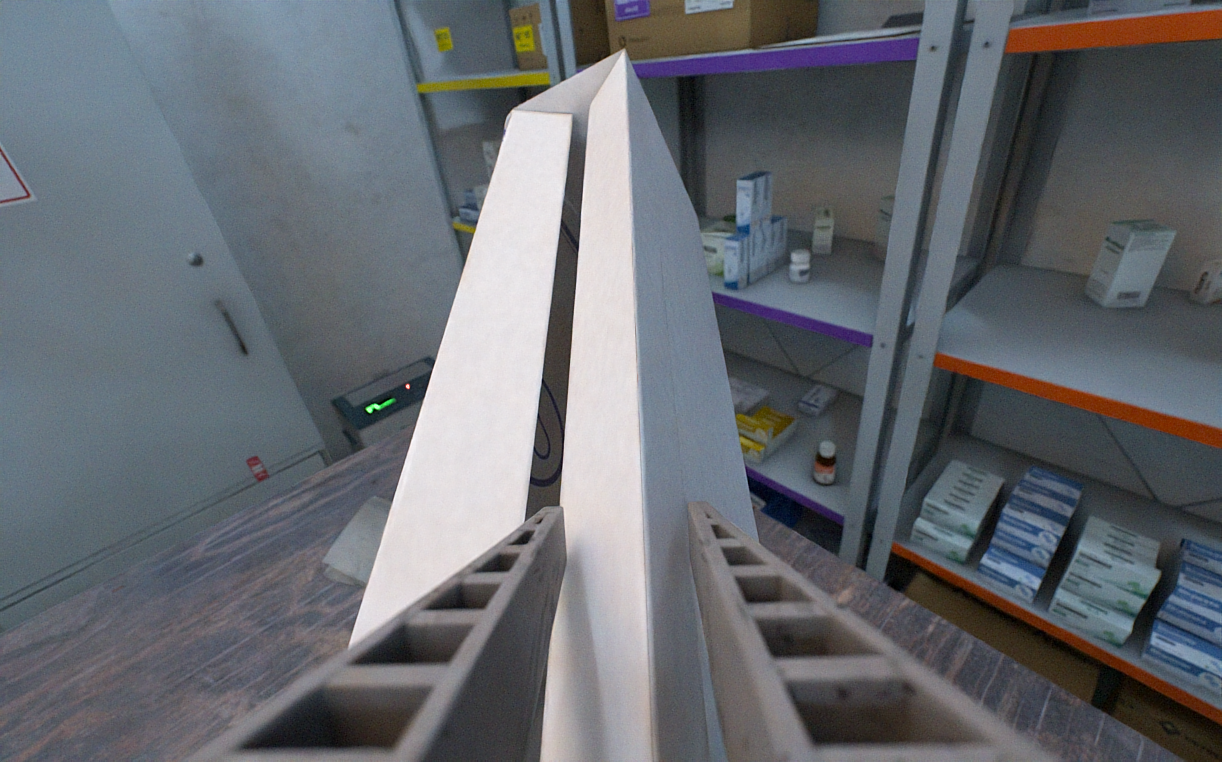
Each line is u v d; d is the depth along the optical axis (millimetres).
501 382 154
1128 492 1061
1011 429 1195
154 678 692
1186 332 781
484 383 153
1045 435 1149
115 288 1068
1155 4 561
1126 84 848
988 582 929
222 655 709
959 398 1208
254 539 886
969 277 1049
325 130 1592
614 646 87
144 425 1168
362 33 1580
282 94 1495
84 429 1102
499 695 57
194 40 1341
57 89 937
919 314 806
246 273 1567
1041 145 943
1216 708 737
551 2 1090
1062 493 983
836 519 1107
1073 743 523
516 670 64
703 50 968
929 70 670
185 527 1284
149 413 1168
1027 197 989
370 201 1738
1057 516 896
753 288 1082
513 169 236
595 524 107
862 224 1245
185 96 1361
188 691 671
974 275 1071
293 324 1695
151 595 810
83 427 1100
